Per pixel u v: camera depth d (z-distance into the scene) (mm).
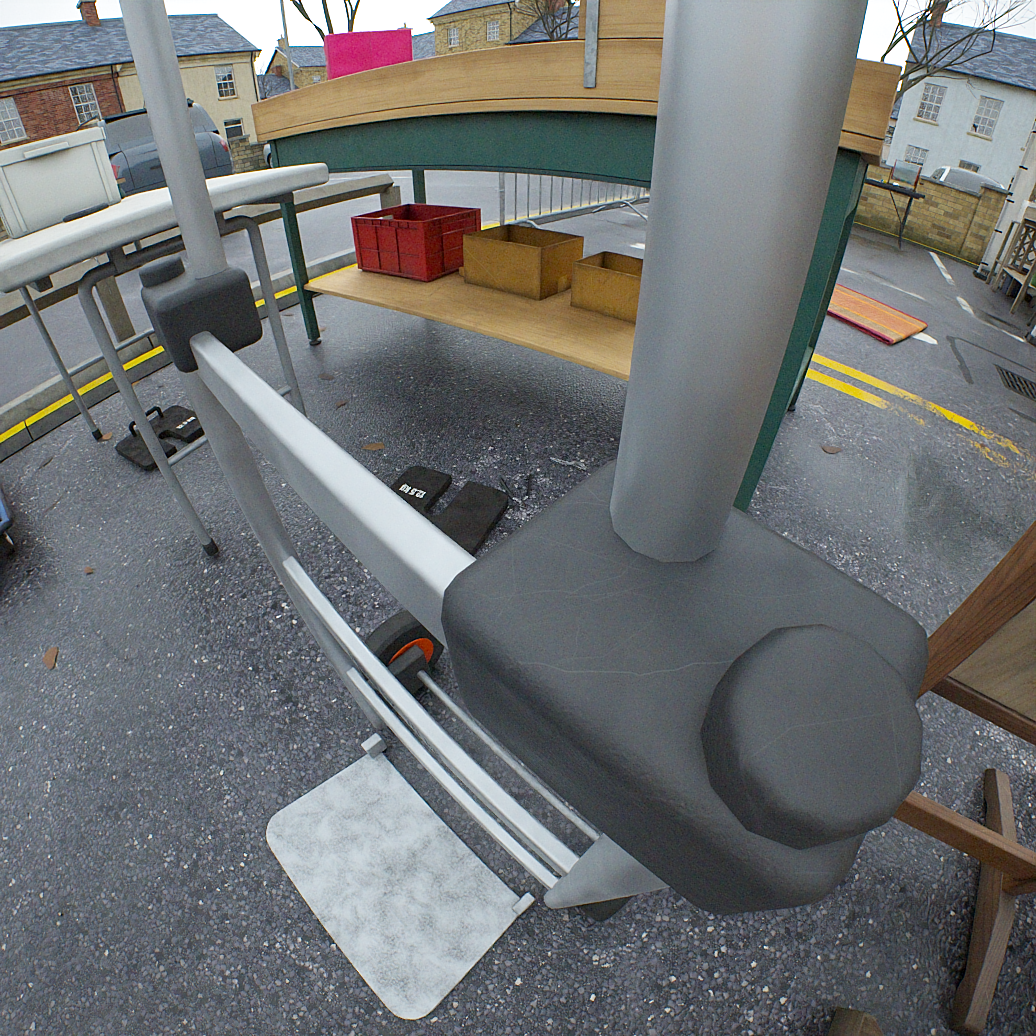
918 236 5220
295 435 158
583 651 71
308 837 609
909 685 64
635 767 61
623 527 85
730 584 79
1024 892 414
